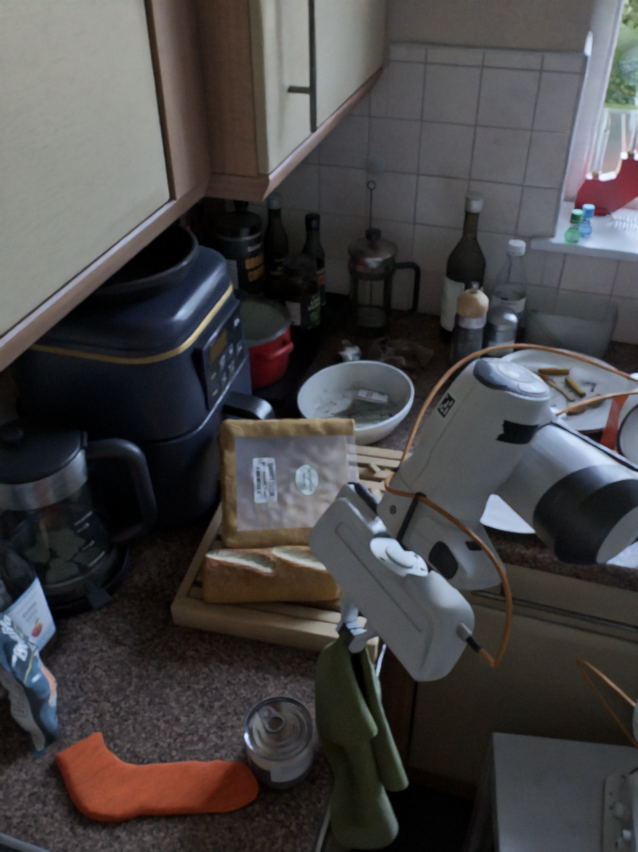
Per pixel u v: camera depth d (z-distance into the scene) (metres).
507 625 0.607
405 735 1.529
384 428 1.243
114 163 0.720
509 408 0.626
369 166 1.472
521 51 1.273
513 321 1.404
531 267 1.493
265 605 0.969
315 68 0.882
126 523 1.136
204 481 1.078
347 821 0.866
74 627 0.986
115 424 0.994
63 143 0.640
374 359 1.470
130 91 0.723
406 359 1.479
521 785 1.126
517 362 1.431
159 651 0.956
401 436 1.295
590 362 0.811
